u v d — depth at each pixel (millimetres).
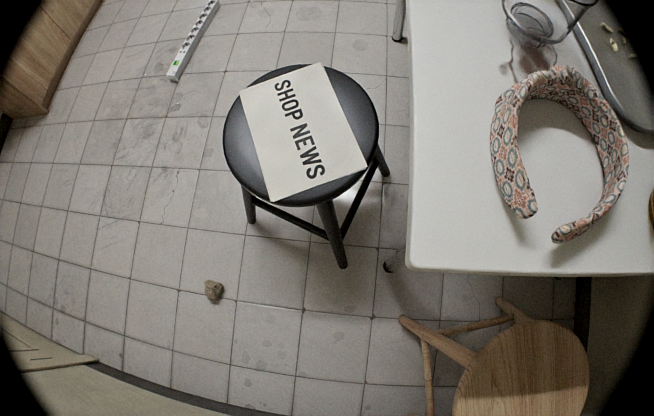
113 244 1046
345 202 1027
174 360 930
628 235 232
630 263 225
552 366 457
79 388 657
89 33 1382
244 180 584
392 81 1129
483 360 474
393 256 750
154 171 1106
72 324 976
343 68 1157
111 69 1272
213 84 1183
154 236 1042
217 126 1131
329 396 878
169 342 947
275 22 1246
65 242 1064
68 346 954
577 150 258
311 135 597
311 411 868
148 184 1095
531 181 254
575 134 262
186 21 1301
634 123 241
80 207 1097
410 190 272
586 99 237
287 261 992
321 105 612
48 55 1143
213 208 1052
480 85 281
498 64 287
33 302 1008
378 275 963
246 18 1267
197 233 1034
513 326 492
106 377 815
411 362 888
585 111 249
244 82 1172
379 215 1009
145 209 1070
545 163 257
